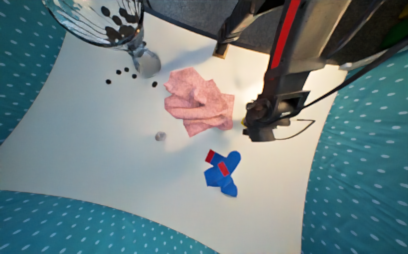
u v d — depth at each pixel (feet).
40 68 1.710
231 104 1.692
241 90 1.721
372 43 4.602
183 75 1.692
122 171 1.654
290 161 1.628
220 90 1.727
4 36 1.501
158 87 1.747
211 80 1.691
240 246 1.560
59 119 1.727
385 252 1.149
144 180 1.639
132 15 1.256
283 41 0.601
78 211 1.510
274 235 1.565
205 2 4.871
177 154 1.659
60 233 1.314
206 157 1.641
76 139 1.702
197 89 1.576
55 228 1.345
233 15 1.097
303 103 0.678
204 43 1.790
